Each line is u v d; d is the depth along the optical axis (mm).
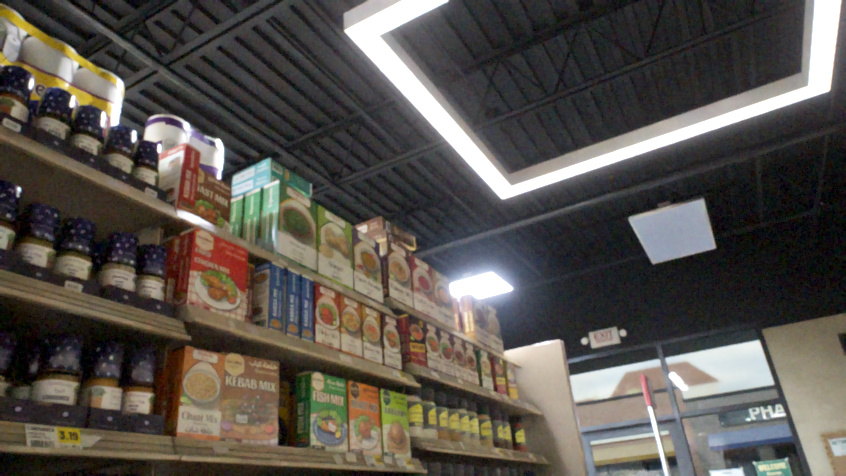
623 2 3701
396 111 4566
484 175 3774
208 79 4101
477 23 3818
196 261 919
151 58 3038
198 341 965
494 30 3919
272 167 1292
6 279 647
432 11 3680
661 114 4861
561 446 2073
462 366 1681
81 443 664
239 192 1294
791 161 5810
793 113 5073
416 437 1341
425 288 1732
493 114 3852
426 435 1419
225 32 3014
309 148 4939
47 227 739
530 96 4569
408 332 1463
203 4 3532
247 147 4791
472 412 1674
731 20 3855
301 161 3995
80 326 771
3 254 662
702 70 4463
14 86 797
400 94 4352
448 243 5169
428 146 4056
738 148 4221
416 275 1706
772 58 4407
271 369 997
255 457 884
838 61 3507
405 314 1578
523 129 4900
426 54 4066
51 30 3611
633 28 3957
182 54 3152
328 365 1173
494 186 3910
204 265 931
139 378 782
